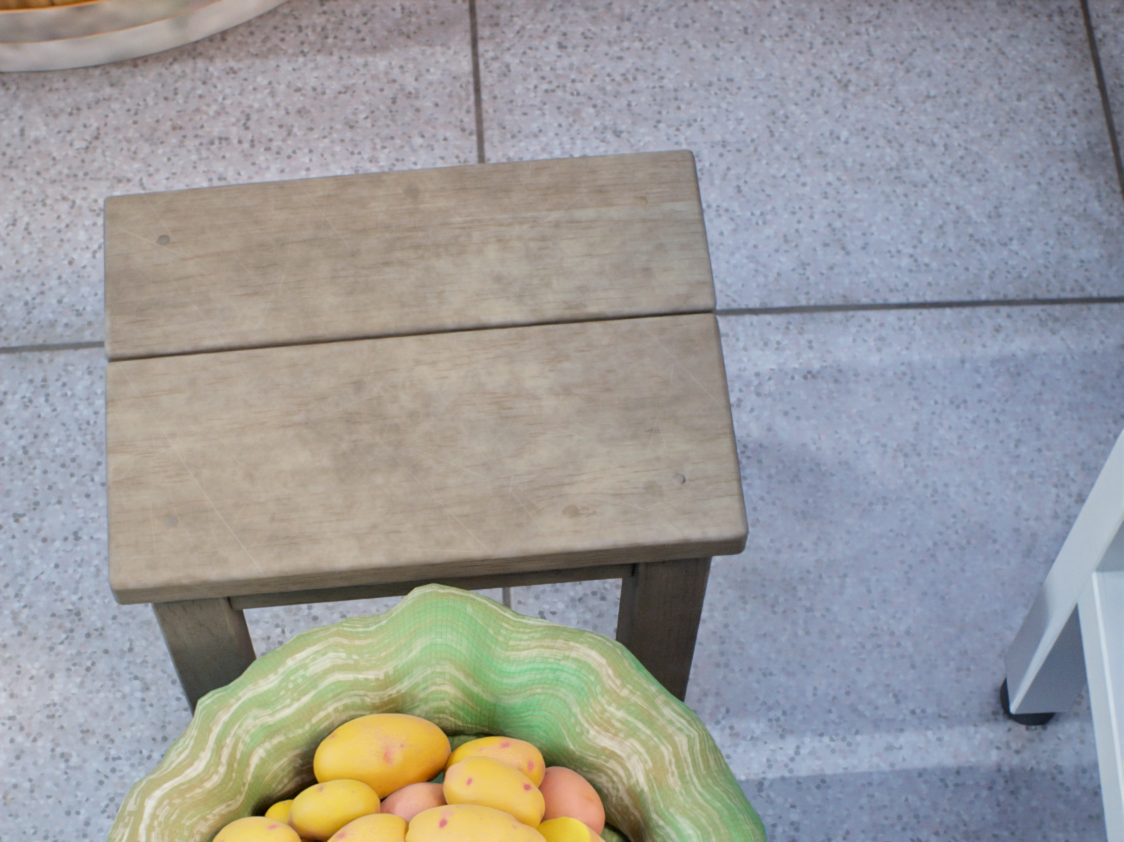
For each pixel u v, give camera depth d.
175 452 1.059
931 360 1.355
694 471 1.053
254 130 1.420
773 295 1.372
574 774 0.958
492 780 0.921
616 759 0.964
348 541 1.042
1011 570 1.305
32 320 1.372
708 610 1.298
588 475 1.052
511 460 1.056
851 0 1.453
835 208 1.394
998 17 1.449
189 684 1.185
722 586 1.303
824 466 1.330
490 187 1.110
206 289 1.091
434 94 1.428
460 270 1.093
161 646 1.294
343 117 1.423
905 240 1.386
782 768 1.263
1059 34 1.444
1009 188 1.400
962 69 1.433
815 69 1.433
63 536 1.319
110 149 1.417
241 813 0.959
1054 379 1.350
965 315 1.366
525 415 1.064
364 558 1.039
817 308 1.369
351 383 1.071
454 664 0.967
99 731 1.275
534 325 1.088
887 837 1.247
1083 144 1.412
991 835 1.247
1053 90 1.427
